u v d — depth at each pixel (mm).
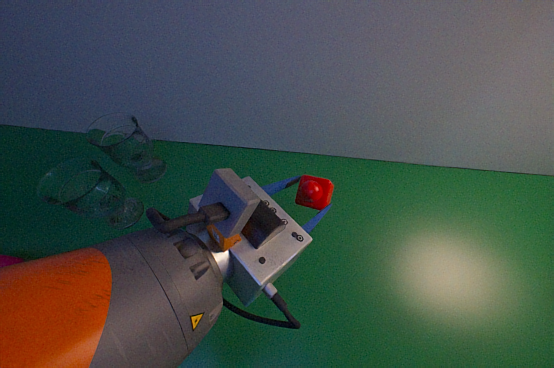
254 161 558
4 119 593
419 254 446
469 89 375
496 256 446
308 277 424
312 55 354
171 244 155
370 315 393
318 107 442
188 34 348
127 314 119
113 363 110
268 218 207
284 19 315
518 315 398
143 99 475
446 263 438
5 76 469
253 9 309
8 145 579
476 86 370
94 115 537
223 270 189
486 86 368
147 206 496
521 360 368
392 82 378
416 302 404
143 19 338
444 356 367
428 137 477
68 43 388
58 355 98
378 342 374
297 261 439
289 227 234
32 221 478
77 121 564
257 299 405
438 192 517
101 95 479
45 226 473
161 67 403
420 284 419
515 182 532
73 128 591
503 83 362
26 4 344
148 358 122
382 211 493
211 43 356
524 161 510
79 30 366
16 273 117
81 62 416
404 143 500
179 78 419
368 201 505
